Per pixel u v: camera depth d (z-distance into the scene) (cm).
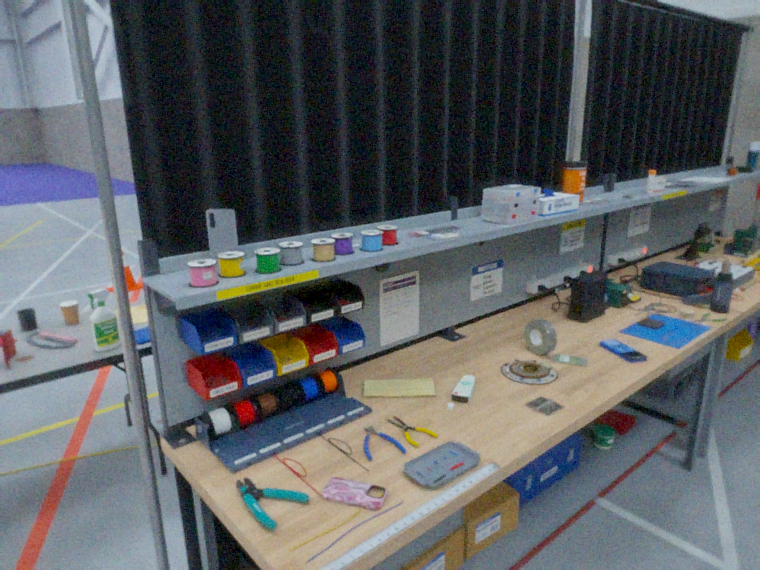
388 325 208.6
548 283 268.5
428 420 169.9
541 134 279.6
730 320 249.2
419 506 132.2
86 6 1721.0
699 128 393.4
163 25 153.5
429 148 229.8
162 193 164.3
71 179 1826.3
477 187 256.4
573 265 288.7
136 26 148.5
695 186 315.9
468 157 241.6
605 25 294.2
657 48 339.0
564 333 236.7
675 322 246.5
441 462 148.4
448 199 218.5
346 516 129.2
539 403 178.0
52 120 2377.9
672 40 347.4
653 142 355.0
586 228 289.5
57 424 335.3
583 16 276.9
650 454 297.0
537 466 231.0
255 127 177.9
